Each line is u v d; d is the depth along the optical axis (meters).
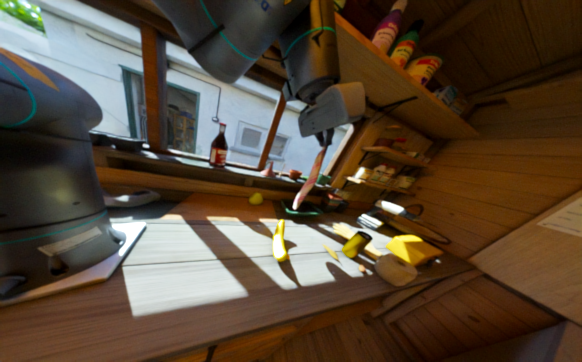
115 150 0.427
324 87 0.220
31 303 0.174
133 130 1.736
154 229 0.343
